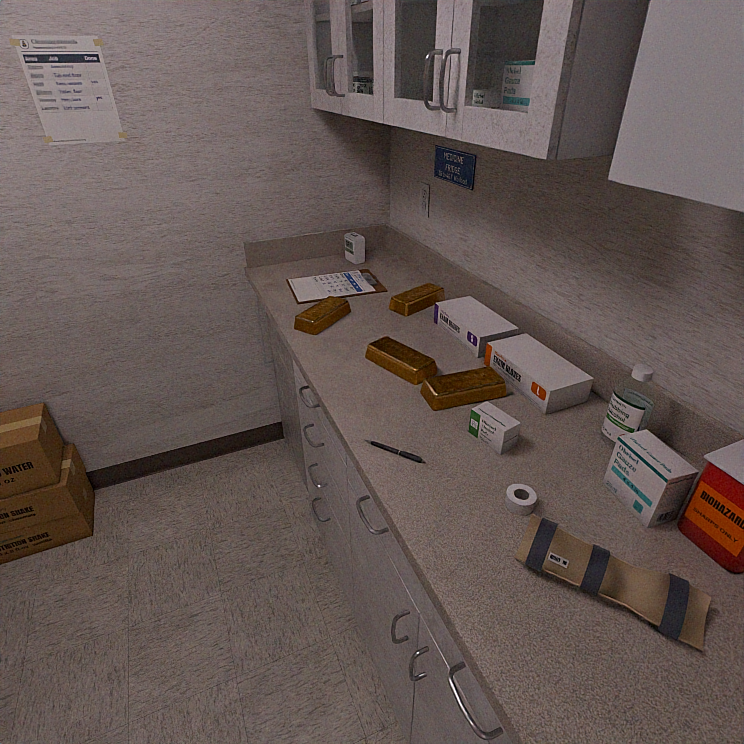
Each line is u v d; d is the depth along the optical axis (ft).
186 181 5.549
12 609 5.493
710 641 2.168
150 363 6.449
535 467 3.109
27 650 5.105
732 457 2.389
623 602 2.288
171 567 5.929
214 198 5.757
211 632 5.244
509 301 4.518
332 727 4.480
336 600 5.539
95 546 6.201
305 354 4.352
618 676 2.050
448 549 2.594
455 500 2.883
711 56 1.824
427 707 3.265
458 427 3.458
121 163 5.215
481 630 2.222
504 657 2.121
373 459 3.189
